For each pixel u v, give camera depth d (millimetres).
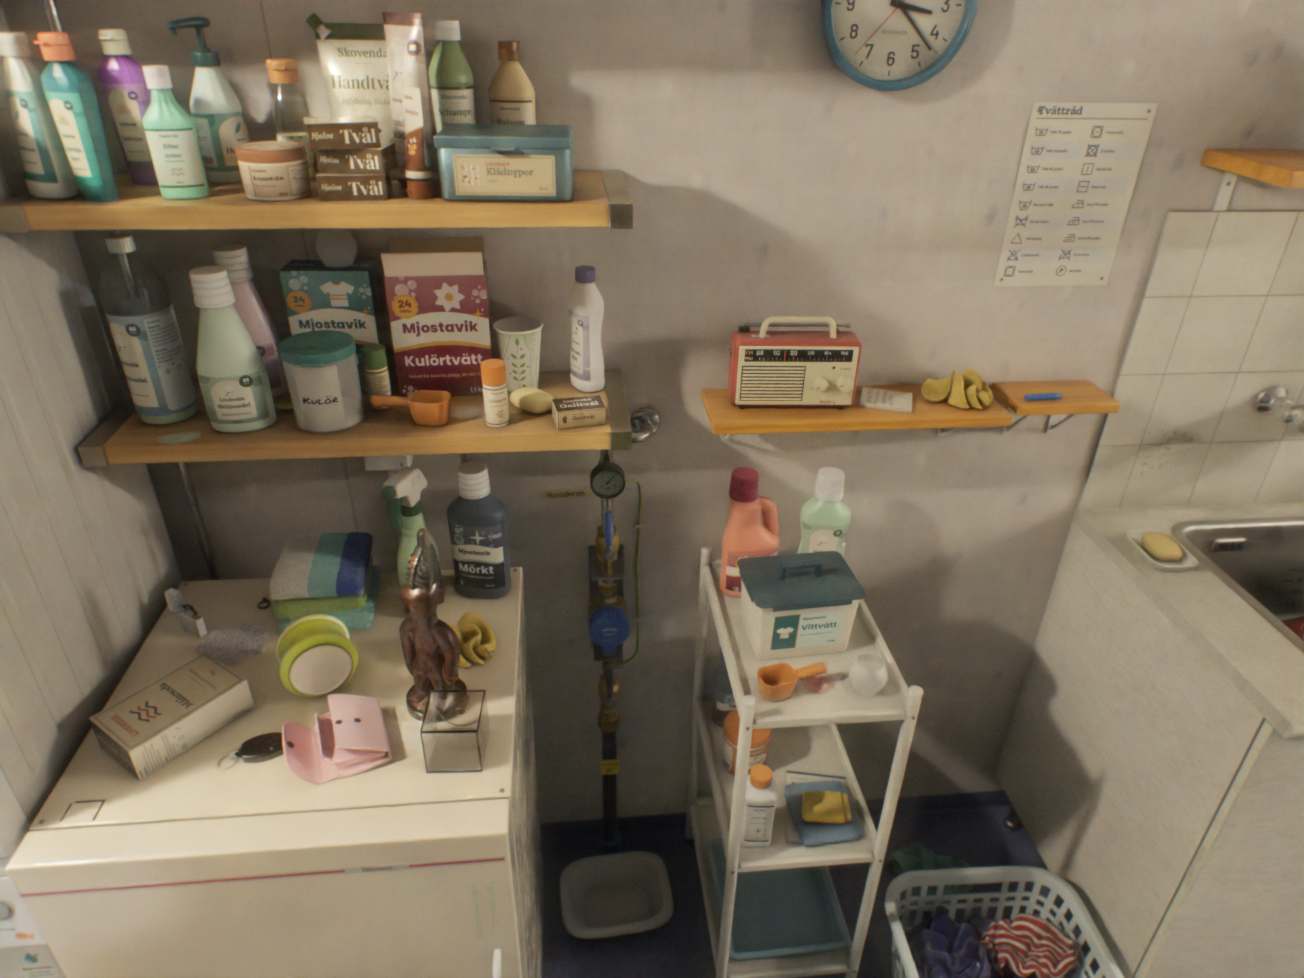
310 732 1225
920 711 2035
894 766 1440
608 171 1341
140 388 1270
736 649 1506
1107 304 1559
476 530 1433
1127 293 1553
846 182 1404
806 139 1365
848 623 1466
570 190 1144
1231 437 1723
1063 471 1733
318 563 1414
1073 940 1721
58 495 1198
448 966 1220
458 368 1391
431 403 1289
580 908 1950
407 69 1125
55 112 1050
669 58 1287
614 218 1151
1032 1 1298
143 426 1299
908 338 1553
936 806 2210
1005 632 1936
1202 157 1443
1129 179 1447
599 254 1422
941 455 1685
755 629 1463
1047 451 1705
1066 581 1827
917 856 2060
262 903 1114
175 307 1396
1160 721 1548
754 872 1903
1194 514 1773
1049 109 1378
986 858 2099
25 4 1174
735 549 1576
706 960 1866
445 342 1367
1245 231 1508
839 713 1369
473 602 1499
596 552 1712
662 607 1803
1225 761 1396
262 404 1281
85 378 1275
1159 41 1345
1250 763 1346
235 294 1313
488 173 1122
